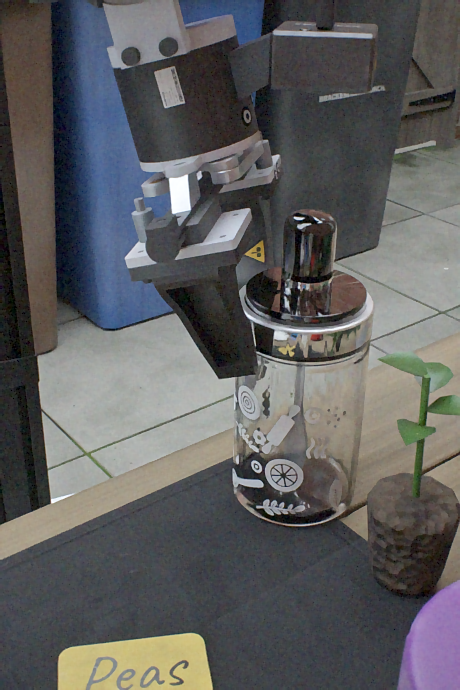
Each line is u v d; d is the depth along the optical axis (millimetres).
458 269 2859
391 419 532
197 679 356
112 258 2326
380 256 2946
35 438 740
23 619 386
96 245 2301
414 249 3004
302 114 2507
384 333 2461
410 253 2972
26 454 755
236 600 398
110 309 2404
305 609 393
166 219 326
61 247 2490
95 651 368
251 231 368
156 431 2020
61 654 366
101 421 2054
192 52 352
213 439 511
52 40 2115
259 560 421
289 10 2333
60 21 2049
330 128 2604
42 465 756
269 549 428
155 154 373
